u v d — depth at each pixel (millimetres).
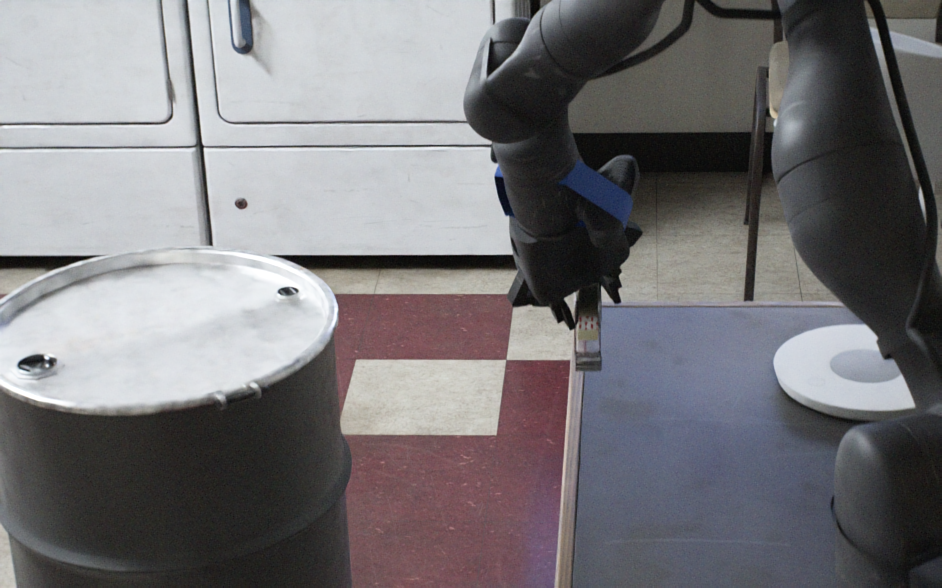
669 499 1929
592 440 2032
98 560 2604
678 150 5006
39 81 4403
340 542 2800
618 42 1595
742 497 1928
